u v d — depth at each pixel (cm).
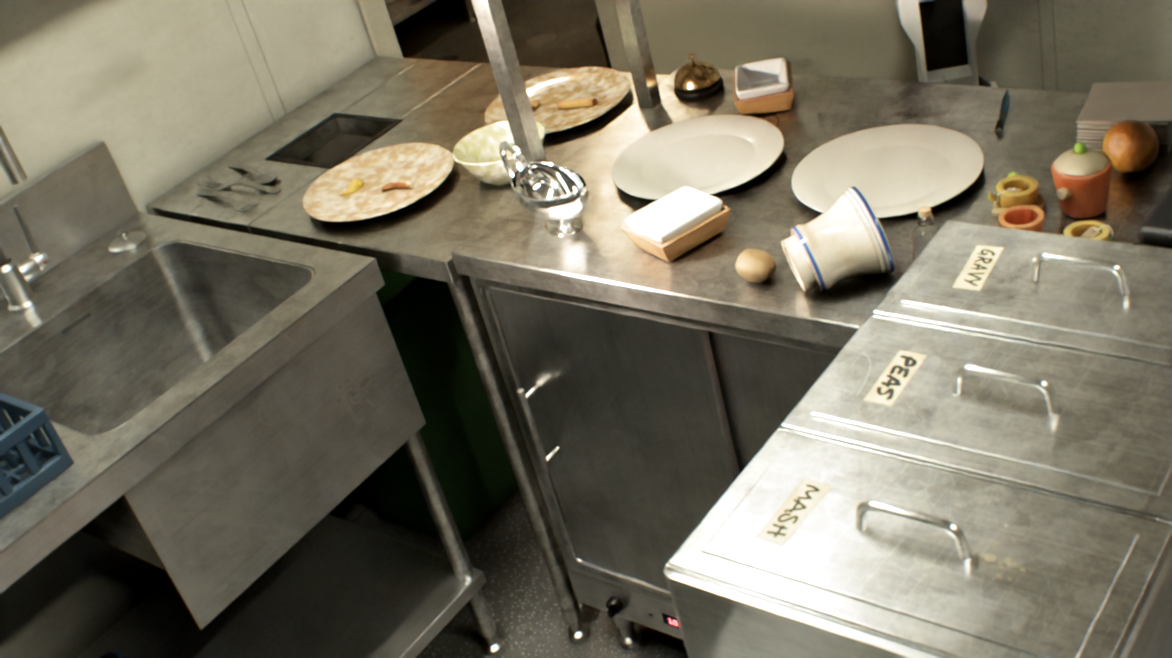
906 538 98.3
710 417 191.1
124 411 231.1
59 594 248.1
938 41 251.9
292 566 259.2
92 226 238.8
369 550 258.0
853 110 209.4
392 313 252.8
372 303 210.5
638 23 219.8
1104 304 116.2
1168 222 142.1
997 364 112.7
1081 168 164.8
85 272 229.4
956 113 200.8
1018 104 198.8
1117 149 172.6
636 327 189.0
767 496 105.6
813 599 95.8
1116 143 172.7
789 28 330.3
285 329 196.8
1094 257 122.4
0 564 166.4
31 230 229.5
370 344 211.7
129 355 230.4
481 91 256.7
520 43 528.4
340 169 237.4
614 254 188.8
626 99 237.8
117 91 239.9
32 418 173.1
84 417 225.2
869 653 92.9
